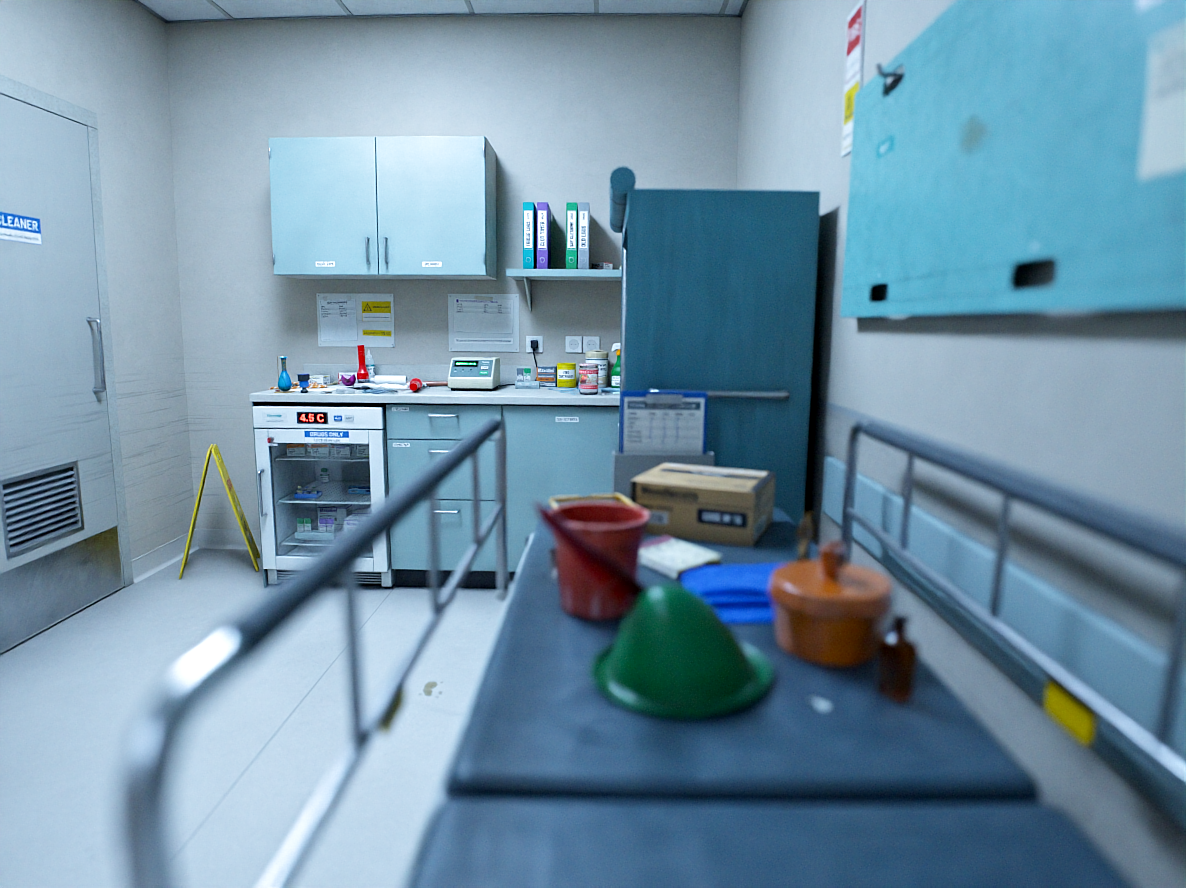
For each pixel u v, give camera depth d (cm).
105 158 317.2
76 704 230.3
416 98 361.2
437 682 251.6
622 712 89.5
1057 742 98.6
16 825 172.1
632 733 84.8
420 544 334.3
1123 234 81.6
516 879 61.7
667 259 203.4
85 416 307.7
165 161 362.2
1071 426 97.7
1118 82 82.4
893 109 152.2
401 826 177.6
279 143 333.2
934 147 132.2
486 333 378.0
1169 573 79.0
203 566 367.6
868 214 166.6
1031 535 106.5
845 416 193.2
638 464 196.8
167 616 303.4
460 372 344.9
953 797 75.2
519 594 129.1
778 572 109.9
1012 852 64.7
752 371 207.7
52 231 285.7
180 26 357.7
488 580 342.5
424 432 326.2
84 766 197.5
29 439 276.3
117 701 233.1
